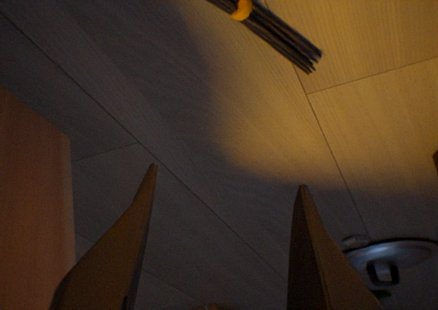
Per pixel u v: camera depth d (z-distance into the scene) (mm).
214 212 789
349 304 215
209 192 733
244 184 726
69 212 545
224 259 960
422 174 770
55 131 559
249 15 450
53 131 555
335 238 942
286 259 1002
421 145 697
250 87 548
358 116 620
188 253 913
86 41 464
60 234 522
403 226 933
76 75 499
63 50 470
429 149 709
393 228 935
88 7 433
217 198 752
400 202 844
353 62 535
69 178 560
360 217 876
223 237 874
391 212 874
